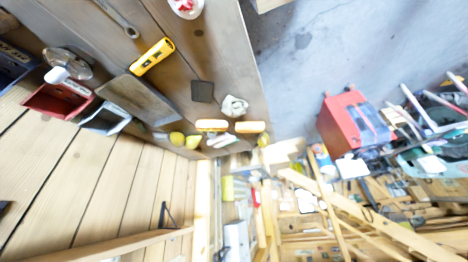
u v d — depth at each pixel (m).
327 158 3.667
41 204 0.329
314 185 3.168
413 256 2.454
